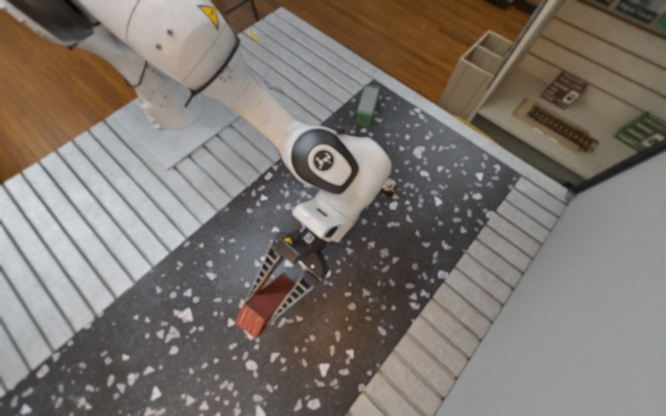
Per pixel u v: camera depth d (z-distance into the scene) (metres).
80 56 2.073
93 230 0.732
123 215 0.740
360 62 0.972
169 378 0.594
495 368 0.517
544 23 0.941
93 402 0.576
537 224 0.743
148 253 0.701
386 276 0.683
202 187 0.775
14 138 1.781
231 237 0.717
